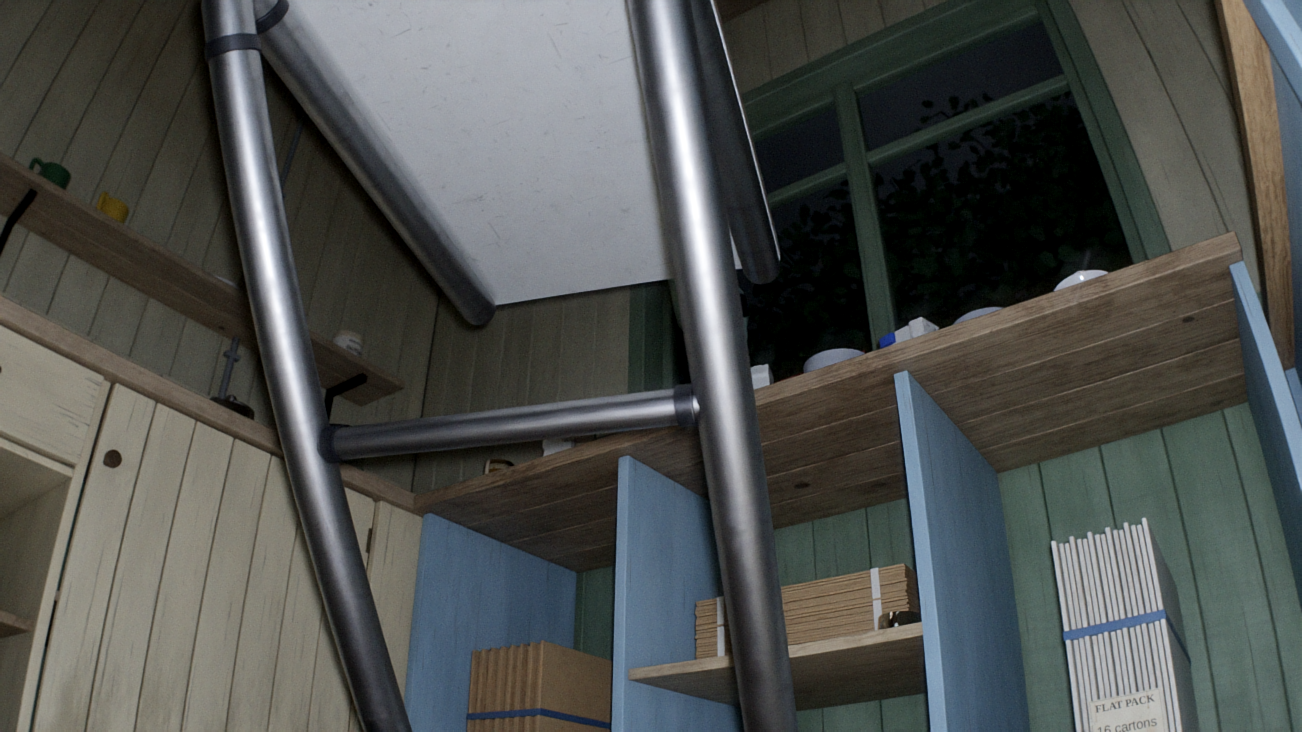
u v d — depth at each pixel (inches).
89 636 48.56
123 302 80.16
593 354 95.55
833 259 142.25
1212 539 51.97
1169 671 36.17
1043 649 56.20
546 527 73.41
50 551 49.42
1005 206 123.48
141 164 85.41
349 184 110.32
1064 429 57.15
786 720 32.22
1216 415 54.91
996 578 55.35
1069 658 39.42
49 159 76.33
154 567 53.80
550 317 102.43
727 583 31.53
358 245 109.04
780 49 98.04
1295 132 29.55
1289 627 46.50
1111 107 69.16
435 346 114.24
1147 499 55.88
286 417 33.59
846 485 65.17
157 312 83.18
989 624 51.33
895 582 50.39
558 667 60.29
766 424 56.79
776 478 64.10
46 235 73.63
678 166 28.54
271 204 32.53
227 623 57.03
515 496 67.76
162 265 78.13
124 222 77.30
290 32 34.50
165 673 52.04
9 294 70.13
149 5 90.23
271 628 59.79
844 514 70.12
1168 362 49.39
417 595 68.02
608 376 92.78
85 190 79.17
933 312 134.74
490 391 103.52
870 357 51.10
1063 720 53.29
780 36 99.00
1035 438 58.33
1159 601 37.82
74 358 52.91
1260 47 28.84
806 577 69.83
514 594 76.14
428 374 112.62
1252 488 51.45
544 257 50.45
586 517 71.24
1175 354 48.58
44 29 78.09
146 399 56.81
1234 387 51.92
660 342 94.26
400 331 110.95
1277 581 48.11
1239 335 46.55
